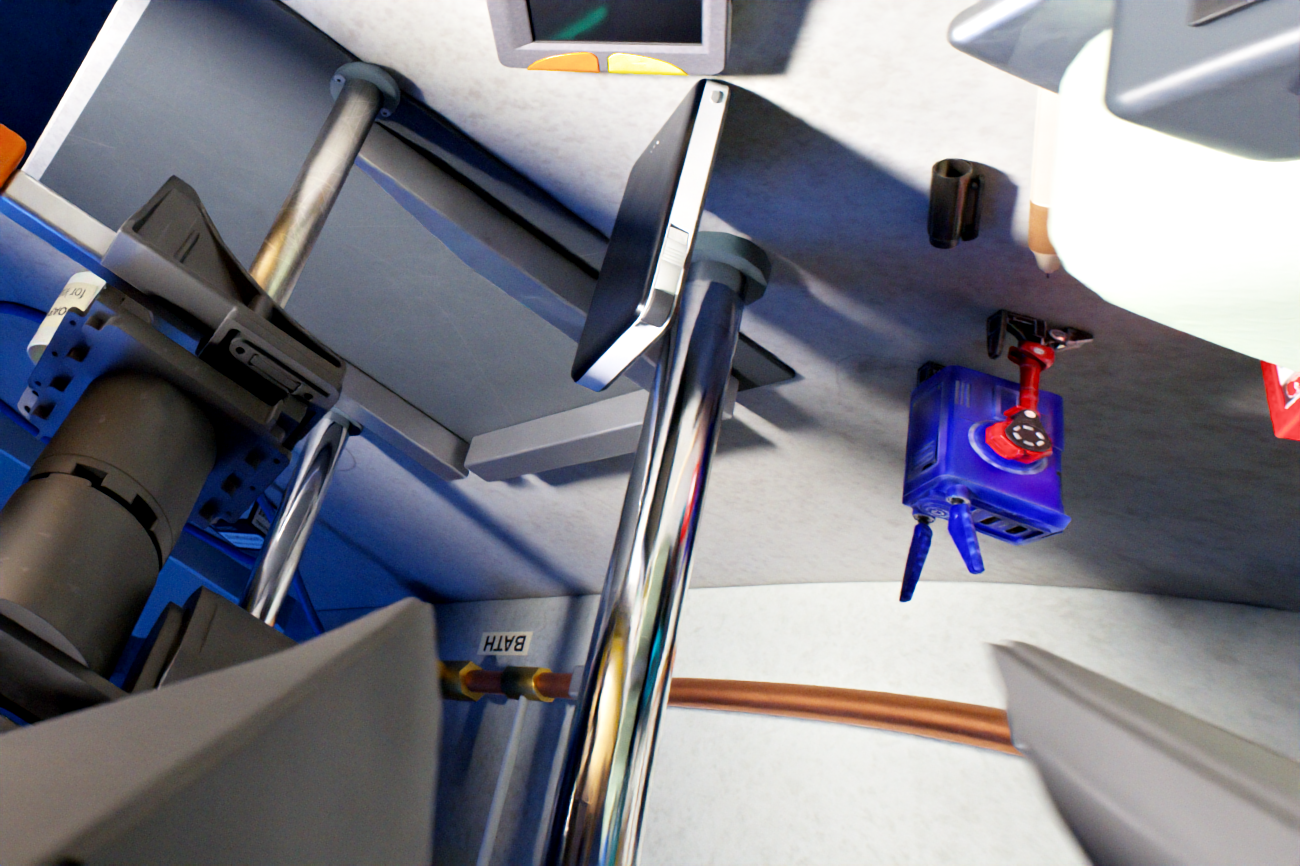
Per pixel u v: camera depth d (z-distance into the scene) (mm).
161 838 58
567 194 508
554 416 663
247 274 396
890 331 486
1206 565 530
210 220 425
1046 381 473
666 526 414
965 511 414
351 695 85
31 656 291
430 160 527
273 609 716
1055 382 471
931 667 606
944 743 583
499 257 523
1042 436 418
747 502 655
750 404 575
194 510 398
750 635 711
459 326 636
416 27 467
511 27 421
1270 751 73
